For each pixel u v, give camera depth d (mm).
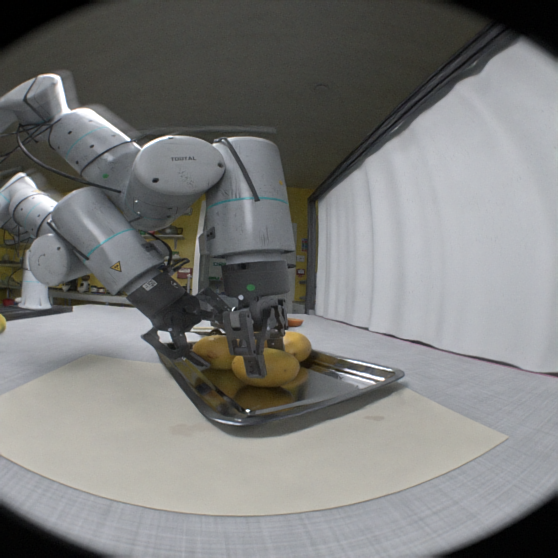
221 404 250
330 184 1232
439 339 519
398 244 755
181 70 836
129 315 1012
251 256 285
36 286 651
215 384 311
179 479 93
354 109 1339
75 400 180
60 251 275
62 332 498
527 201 261
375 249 861
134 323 813
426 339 590
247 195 267
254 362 268
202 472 108
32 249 267
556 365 181
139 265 297
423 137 523
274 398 271
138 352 452
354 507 62
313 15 313
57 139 223
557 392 120
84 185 2630
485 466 65
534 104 118
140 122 1450
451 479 66
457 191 458
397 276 763
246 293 280
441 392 251
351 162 963
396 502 58
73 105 901
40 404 139
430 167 539
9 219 393
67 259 284
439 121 428
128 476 80
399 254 749
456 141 407
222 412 227
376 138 724
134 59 593
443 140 446
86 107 996
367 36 443
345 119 1509
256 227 268
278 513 61
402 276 721
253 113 1499
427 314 608
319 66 841
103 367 316
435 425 161
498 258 371
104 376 279
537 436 66
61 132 215
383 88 985
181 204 276
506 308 343
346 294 1135
